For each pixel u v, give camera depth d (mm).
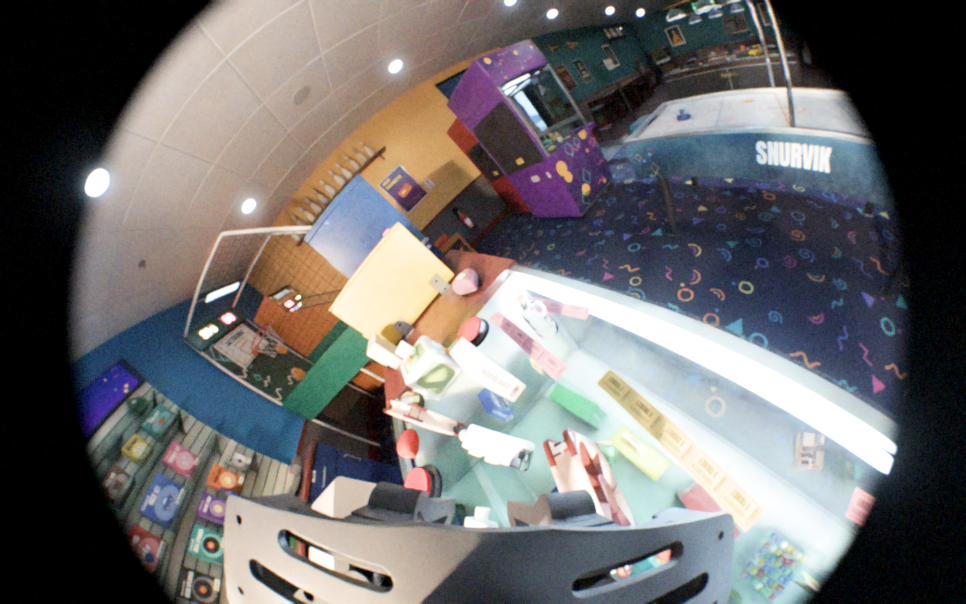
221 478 489
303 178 2028
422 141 2688
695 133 540
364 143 2321
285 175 1611
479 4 928
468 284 628
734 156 461
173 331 720
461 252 1006
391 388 664
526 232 2833
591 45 2766
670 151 728
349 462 1244
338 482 671
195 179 504
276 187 1611
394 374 710
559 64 2833
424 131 2627
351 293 695
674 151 709
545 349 362
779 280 558
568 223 2281
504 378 313
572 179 1871
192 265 904
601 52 2945
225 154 638
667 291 1093
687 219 1203
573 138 1694
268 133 902
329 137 1790
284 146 1223
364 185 896
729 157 487
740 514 73
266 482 821
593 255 1723
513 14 1327
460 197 3332
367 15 523
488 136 1889
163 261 520
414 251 751
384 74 1441
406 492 65
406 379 411
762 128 256
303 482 861
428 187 3039
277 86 590
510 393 330
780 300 533
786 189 559
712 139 494
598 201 2146
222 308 1451
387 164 2617
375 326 778
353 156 2333
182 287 859
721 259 891
